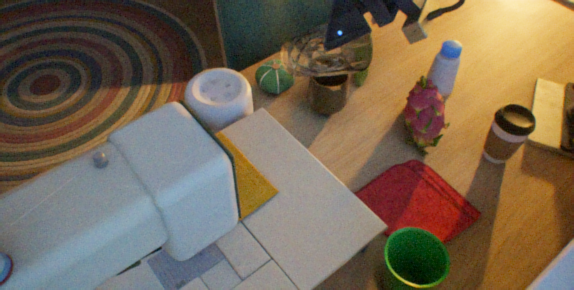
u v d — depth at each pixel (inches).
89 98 76.63
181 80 79.77
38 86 78.29
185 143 18.61
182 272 23.99
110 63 82.40
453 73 35.16
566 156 33.05
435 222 29.02
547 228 29.29
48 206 16.73
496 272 27.35
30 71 80.61
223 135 29.84
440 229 28.71
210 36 87.95
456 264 27.64
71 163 18.01
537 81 37.29
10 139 70.79
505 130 29.57
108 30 88.32
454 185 31.30
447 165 32.38
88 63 82.18
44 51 84.08
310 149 33.13
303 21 47.87
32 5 93.16
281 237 25.37
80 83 79.06
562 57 40.06
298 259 24.56
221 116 31.24
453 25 42.78
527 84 37.81
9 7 92.55
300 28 48.18
